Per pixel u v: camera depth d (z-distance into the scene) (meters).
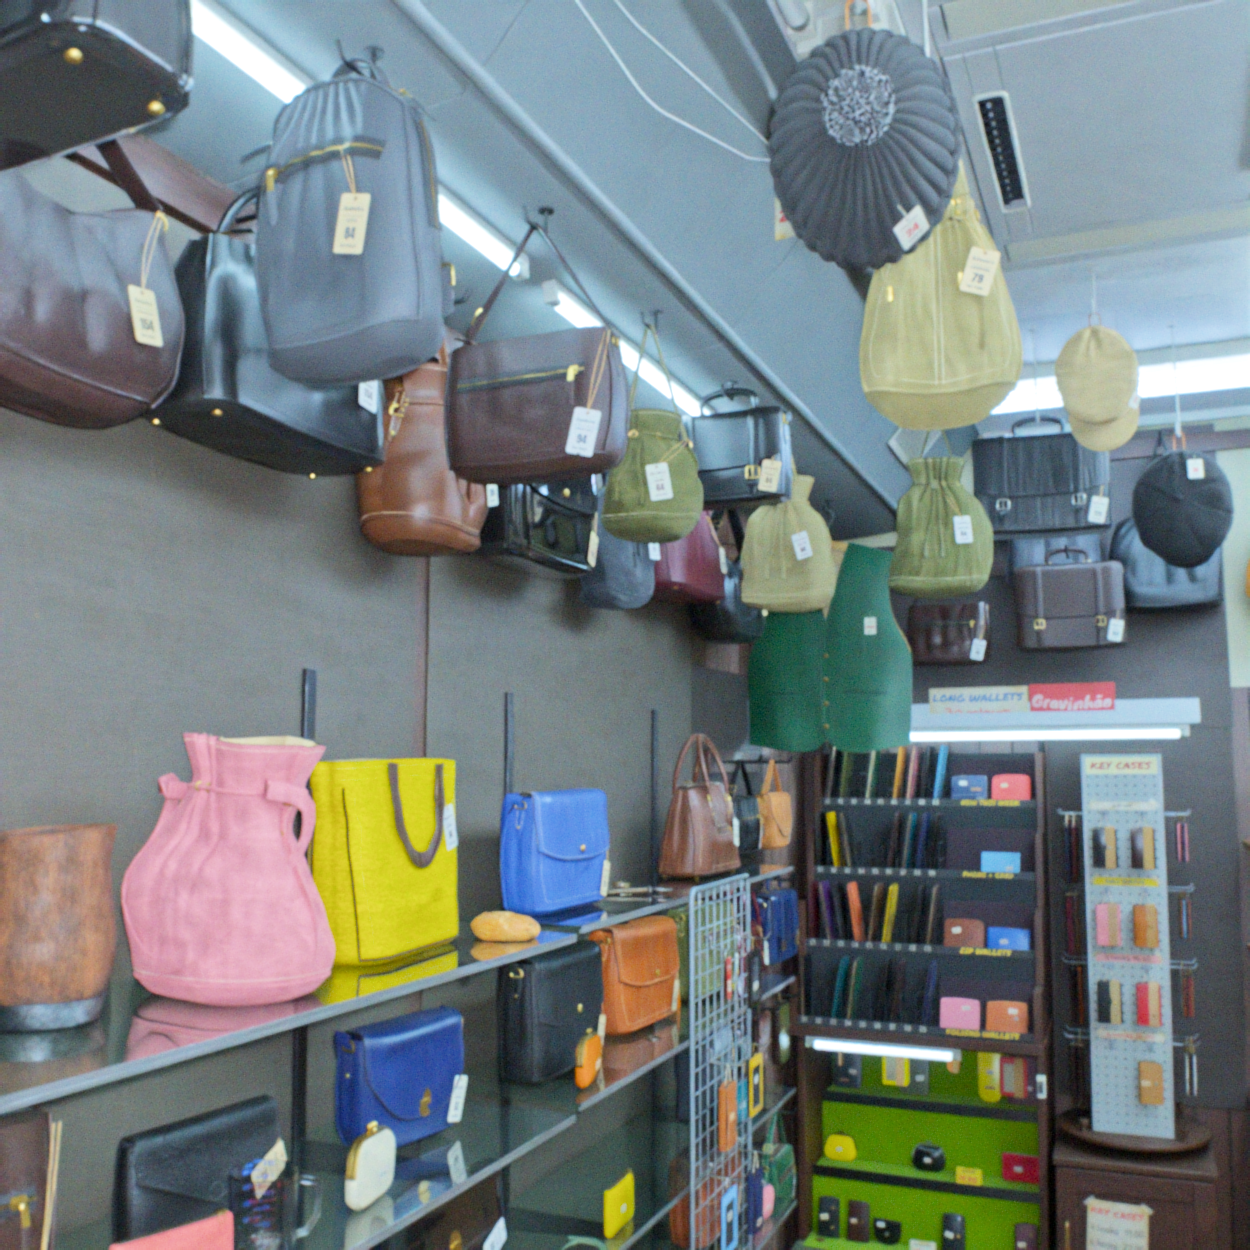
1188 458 2.734
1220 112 1.836
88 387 1.107
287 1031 1.524
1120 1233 3.007
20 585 1.185
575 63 1.446
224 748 1.168
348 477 1.705
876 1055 3.712
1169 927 3.414
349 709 1.682
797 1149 3.680
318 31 1.220
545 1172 2.147
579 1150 2.279
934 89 1.043
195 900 1.141
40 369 1.058
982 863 3.485
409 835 1.472
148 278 1.200
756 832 3.056
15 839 1.028
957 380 1.346
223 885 1.145
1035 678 3.649
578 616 2.391
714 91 1.681
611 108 1.547
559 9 1.370
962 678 3.742
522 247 1.606
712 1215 2.449
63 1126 1.195
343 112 1.151
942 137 1.052
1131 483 3.593
